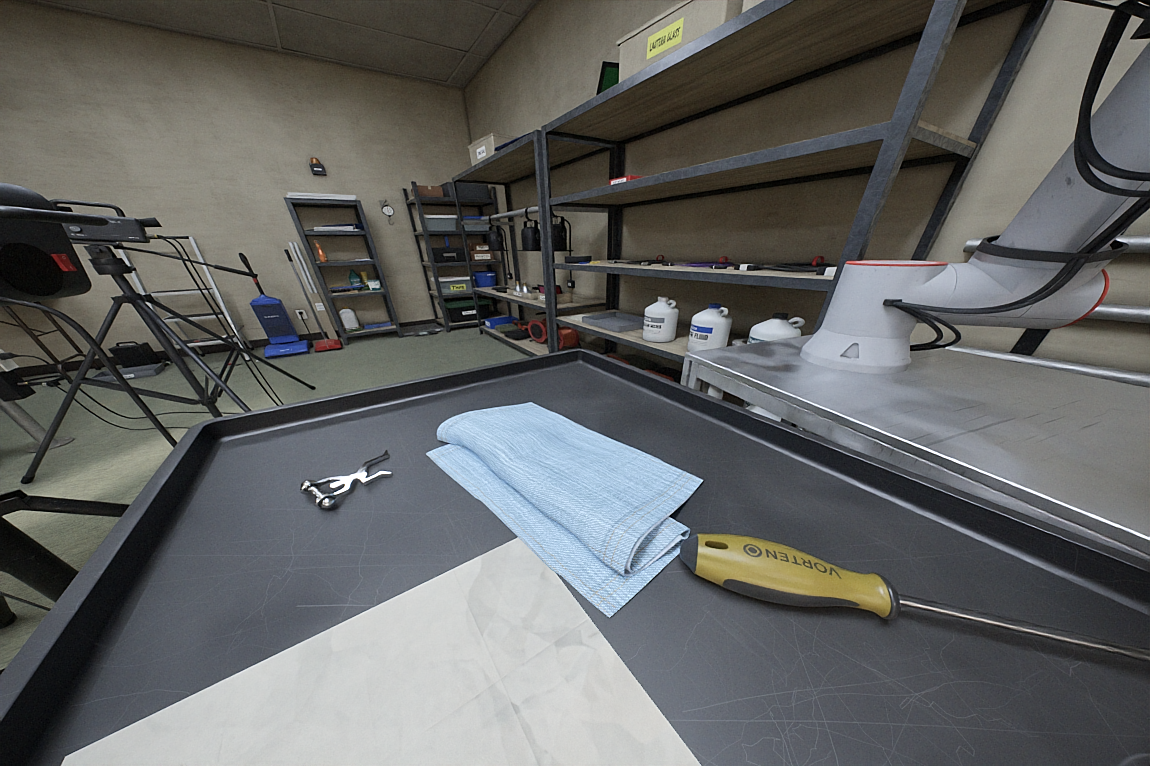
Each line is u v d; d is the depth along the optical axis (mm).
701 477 302
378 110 3032
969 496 240
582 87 2049
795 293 1447
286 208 3000
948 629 181
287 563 227
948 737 142
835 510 262
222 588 211
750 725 147
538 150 1774
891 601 174
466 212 3751
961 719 147
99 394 2287
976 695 155
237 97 2596
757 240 1505
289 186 2950
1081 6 771
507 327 3251
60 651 163
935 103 984
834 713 150
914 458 362
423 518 263
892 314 509
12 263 441
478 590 207
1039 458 330
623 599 198
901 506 264
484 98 3009
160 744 145
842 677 162
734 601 197
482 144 2417
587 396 467
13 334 2536
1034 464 322
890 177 755
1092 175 297
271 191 2907
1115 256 401
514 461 290
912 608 191
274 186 2903
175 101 2460
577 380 523
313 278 3310
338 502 281
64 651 165
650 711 152
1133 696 153
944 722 146
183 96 2468
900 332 523
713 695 157
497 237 2993
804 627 183
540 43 2222
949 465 335
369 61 2759
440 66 2861
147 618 195
